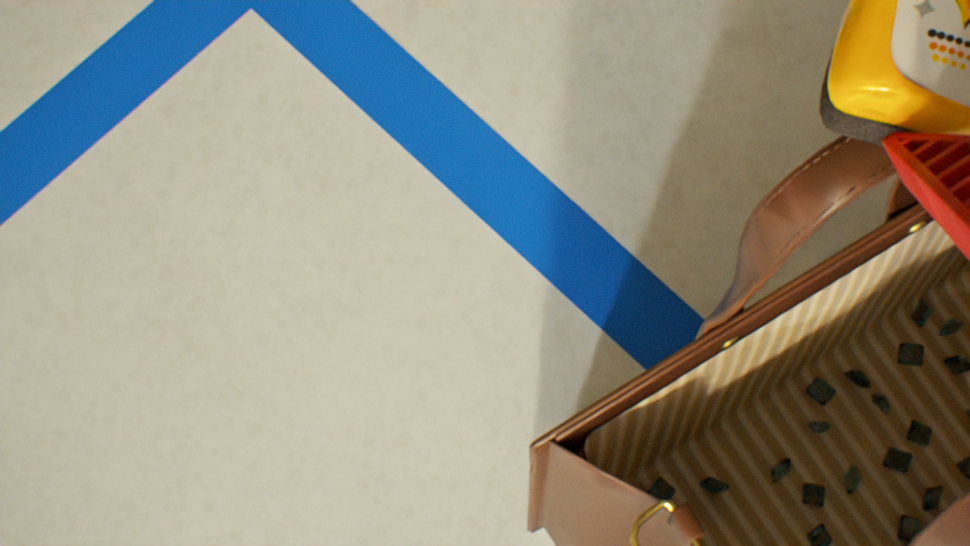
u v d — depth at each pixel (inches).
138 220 39.29
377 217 39.32
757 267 28.14
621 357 38.48
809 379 38.19
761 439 37.85
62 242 39.15
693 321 38.69
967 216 17.28
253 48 40.39
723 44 40.45
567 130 39.88
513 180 39.55
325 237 39.19
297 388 38.28
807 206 26.87
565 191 39.49
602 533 33.17
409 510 37.58
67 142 39.76
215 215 39.32
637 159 39.70
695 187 39.53
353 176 39.57
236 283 38.90
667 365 30.71
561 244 39.15
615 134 39.86
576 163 39.67
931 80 20.50
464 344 38.55
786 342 34.05
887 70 20.42
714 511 37.44
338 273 38.97
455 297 38.83
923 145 20.21
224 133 39.84
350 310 38.75
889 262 33.13
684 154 39.74
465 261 39.05
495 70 40.26
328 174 39.59
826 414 38.00
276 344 38.54
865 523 37.38
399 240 39.18
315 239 39.18
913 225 31.82
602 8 40.68
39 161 39.64
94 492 37.66
